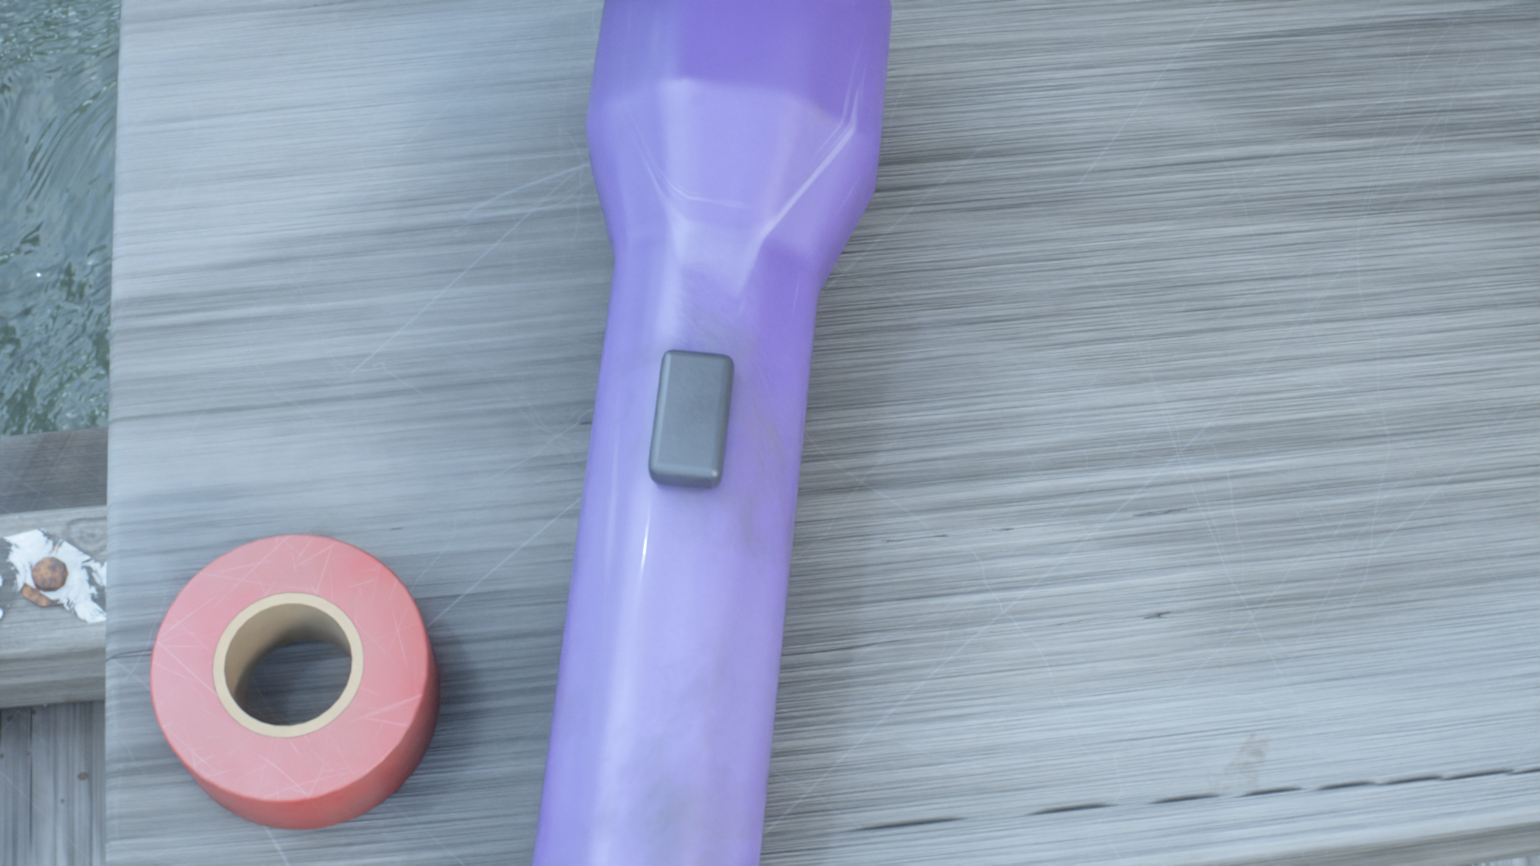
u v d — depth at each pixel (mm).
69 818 1299
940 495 453
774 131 424
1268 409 462
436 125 489
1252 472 456
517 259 475
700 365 406
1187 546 449
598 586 404
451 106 491
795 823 424
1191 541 449
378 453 455
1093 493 453
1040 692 435
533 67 496
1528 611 444
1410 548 449
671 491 404
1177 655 439
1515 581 446
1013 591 444
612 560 403
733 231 423
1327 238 480
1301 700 435
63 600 1259
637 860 380
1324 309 472
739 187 424
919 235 478
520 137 488
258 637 428
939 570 446
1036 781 428
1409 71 499
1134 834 423
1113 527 450
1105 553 448
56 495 1485
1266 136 491
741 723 395
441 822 423
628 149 432
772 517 411
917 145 488
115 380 462
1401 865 442
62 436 1504
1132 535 450
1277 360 467
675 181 425
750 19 429
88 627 1255
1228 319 471
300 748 409
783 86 425
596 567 406
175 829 421
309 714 431
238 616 420
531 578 444
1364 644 440
